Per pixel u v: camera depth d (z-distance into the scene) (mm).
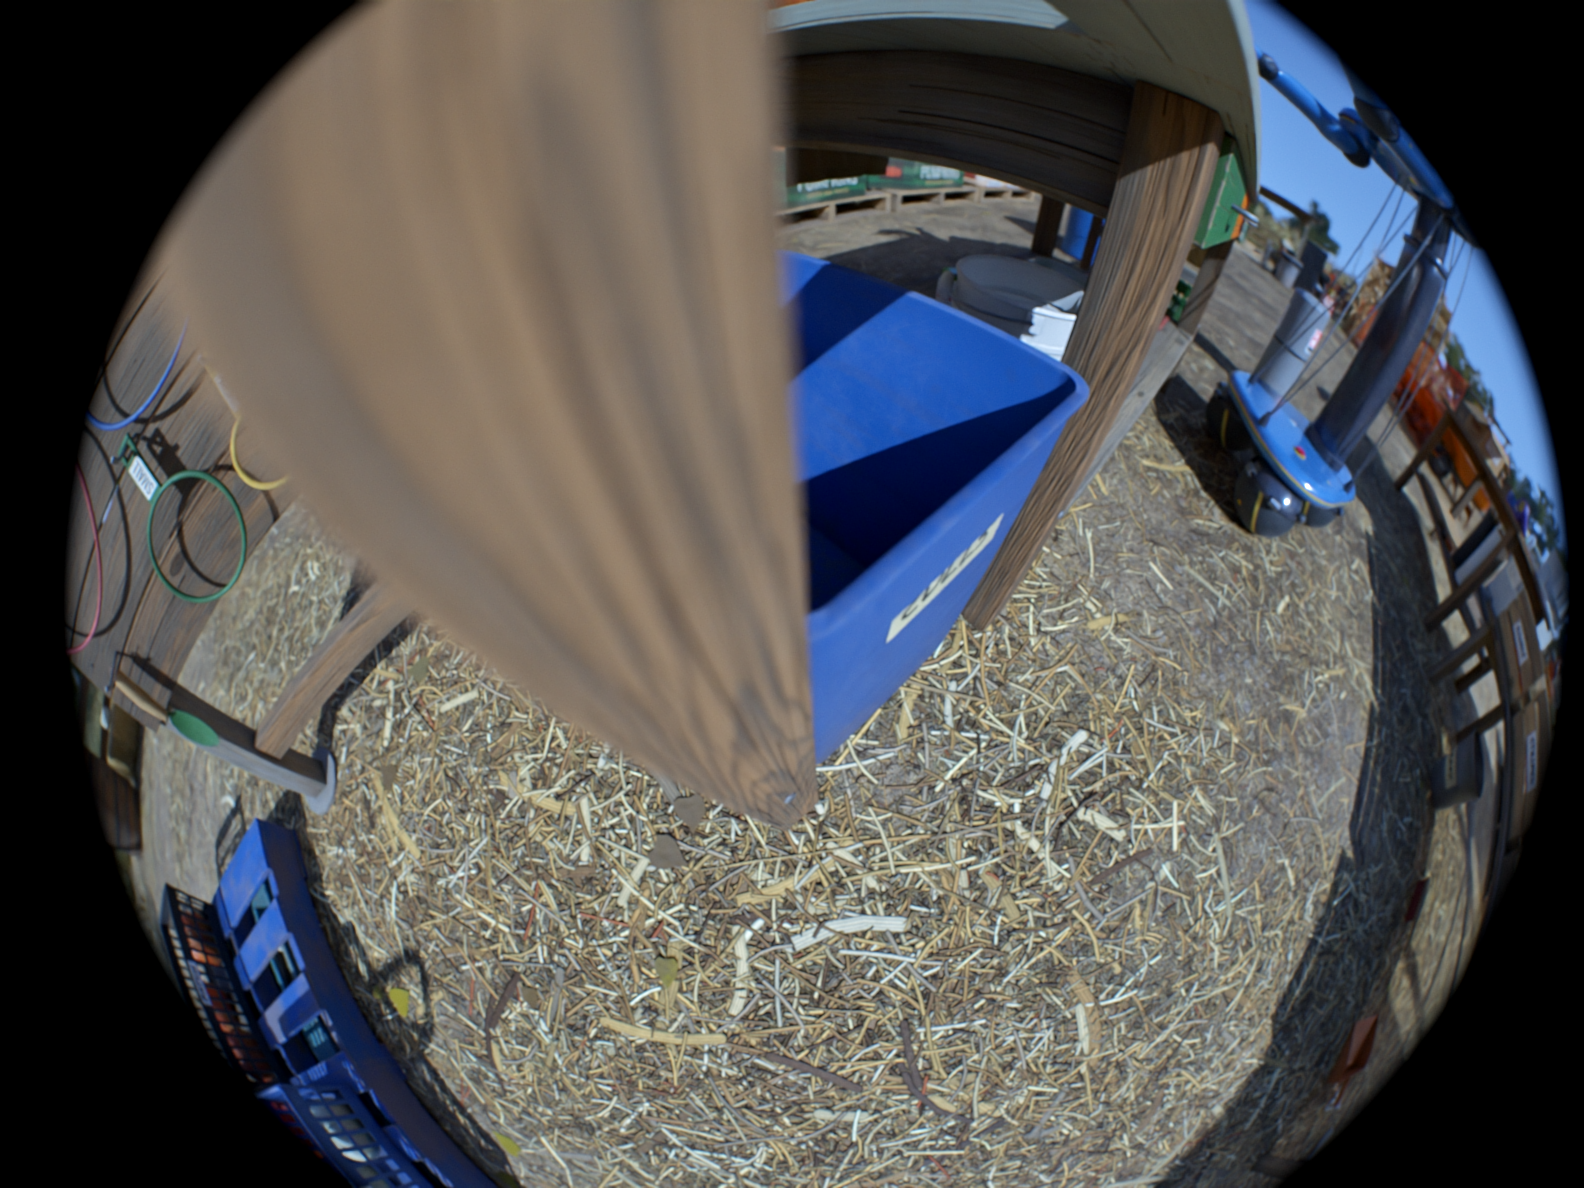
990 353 400
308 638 782
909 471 606
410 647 780
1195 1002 401
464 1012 413
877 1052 447
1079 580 849
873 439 619
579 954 515
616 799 652
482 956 484
